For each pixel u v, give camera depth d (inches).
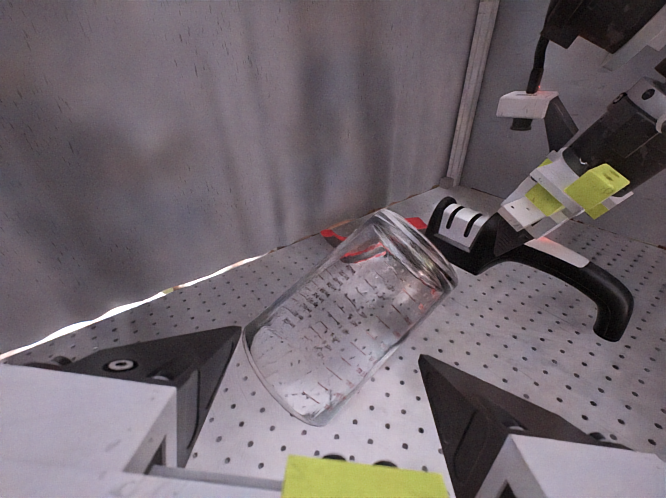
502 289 19.48
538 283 19.88
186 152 17.33
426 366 5.28
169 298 19.64
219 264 21.81
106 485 2.00
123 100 14.52
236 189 20.01
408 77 24.93
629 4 6.65
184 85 15.92
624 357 15.01
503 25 26.16
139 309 18.85
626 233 24.36
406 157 29.02
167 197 17.62
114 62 13.74
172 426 2.93
